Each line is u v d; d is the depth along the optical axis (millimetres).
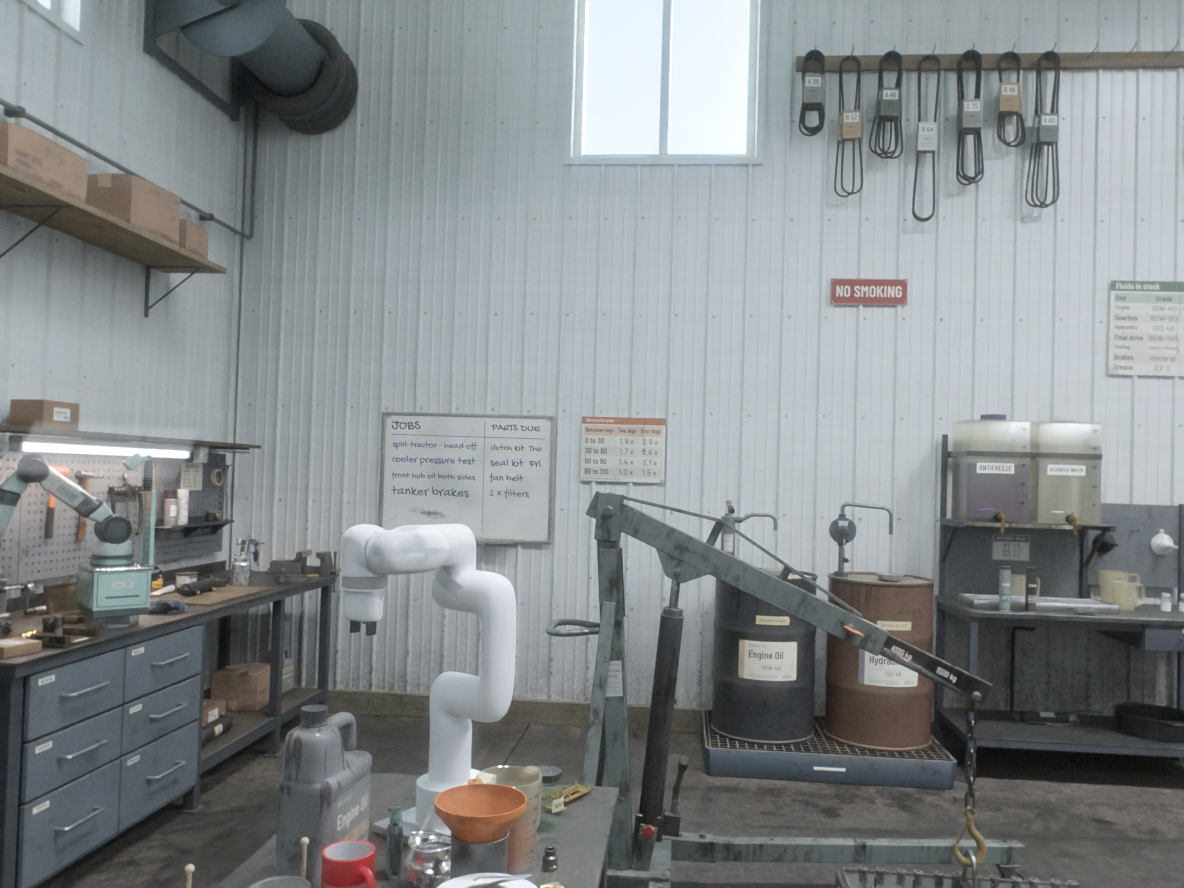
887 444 5399
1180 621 4563
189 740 3878
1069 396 5309
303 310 5748
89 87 4261
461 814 1392
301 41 5093
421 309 5669
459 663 5601
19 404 3713
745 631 4762
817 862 3634
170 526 4785
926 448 5378
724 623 4869
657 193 5564
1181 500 5240
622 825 3017
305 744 1433
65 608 3671
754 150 5600
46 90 3980
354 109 5755
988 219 5380
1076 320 5319
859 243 5438
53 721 3030
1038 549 5258
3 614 3615
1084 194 5332
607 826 1753
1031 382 5333
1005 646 5308
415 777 2001
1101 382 5297
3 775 2854
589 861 1591
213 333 5435
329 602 5423
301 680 5671
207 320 5364
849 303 5419
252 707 4855
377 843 1641
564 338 5593
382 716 5600
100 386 4401
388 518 5637
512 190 5648
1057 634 5283
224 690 4865
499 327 5633
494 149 5647
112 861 3454
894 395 5397
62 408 3794
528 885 1263
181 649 3796
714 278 5519
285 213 5760
